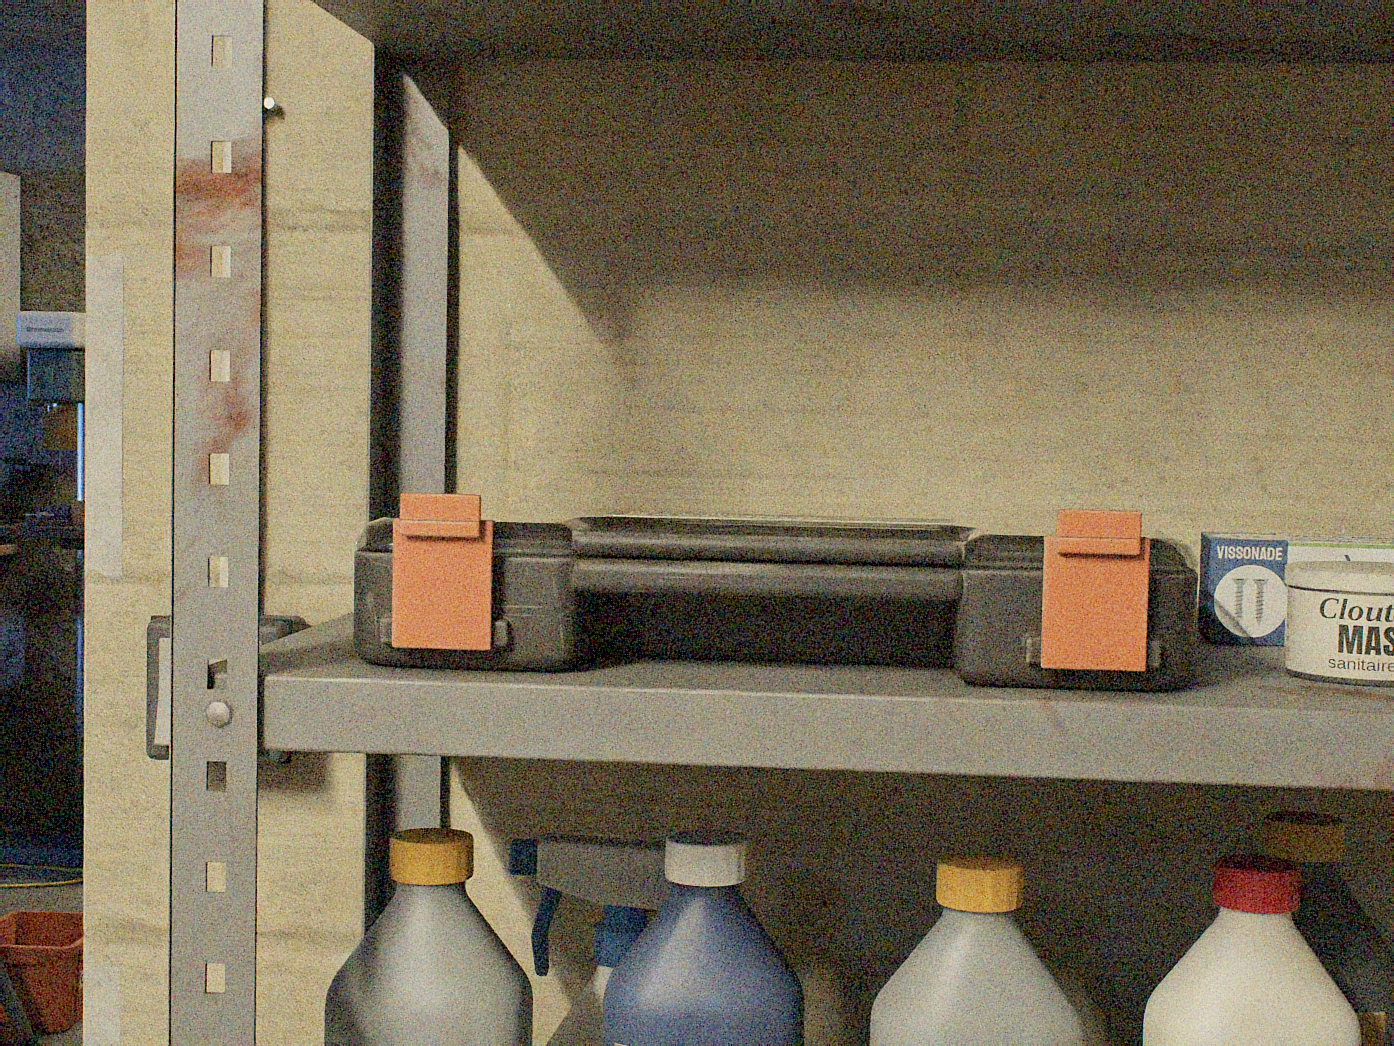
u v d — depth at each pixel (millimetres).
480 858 1179
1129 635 818
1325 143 1113
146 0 1169
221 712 829
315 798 1186
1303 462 1124
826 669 886
